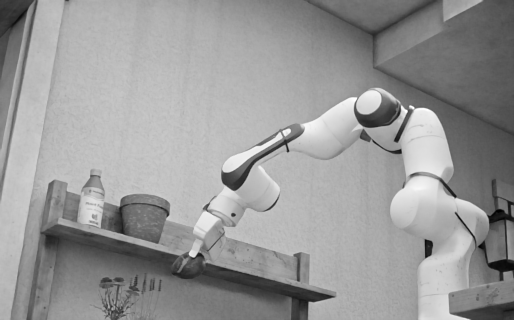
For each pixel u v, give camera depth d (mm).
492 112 3994
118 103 2766
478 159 3965
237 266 2618
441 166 1874
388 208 3459
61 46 2692
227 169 2131
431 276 1763
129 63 2842
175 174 2828
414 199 1779
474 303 1101
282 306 2952
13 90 2541
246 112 3115
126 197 2486
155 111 2852
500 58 3535
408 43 3515
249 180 2129
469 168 3898
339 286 3154
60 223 2281
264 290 2922
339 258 3197
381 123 1984
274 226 3038
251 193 2149
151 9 2973
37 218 2466
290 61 3346
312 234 3145
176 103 2919
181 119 2913
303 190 3183
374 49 3692
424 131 1931
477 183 3903
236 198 2224
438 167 1870
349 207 3314
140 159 2756
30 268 2407
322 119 2124
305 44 3432
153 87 2877
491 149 4057
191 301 2719
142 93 2840
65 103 2640
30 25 2645
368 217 3366
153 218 2467
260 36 3280
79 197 2500
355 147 3441
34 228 2451
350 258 3234
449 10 3292
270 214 3043
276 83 3260
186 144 2894
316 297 2864
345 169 3364
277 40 3334
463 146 3919
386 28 3665
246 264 2823
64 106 2634
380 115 1974
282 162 3156
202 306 2740
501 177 4041
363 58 3643
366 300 3222
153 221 2466
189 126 2926
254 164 2123
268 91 3220
